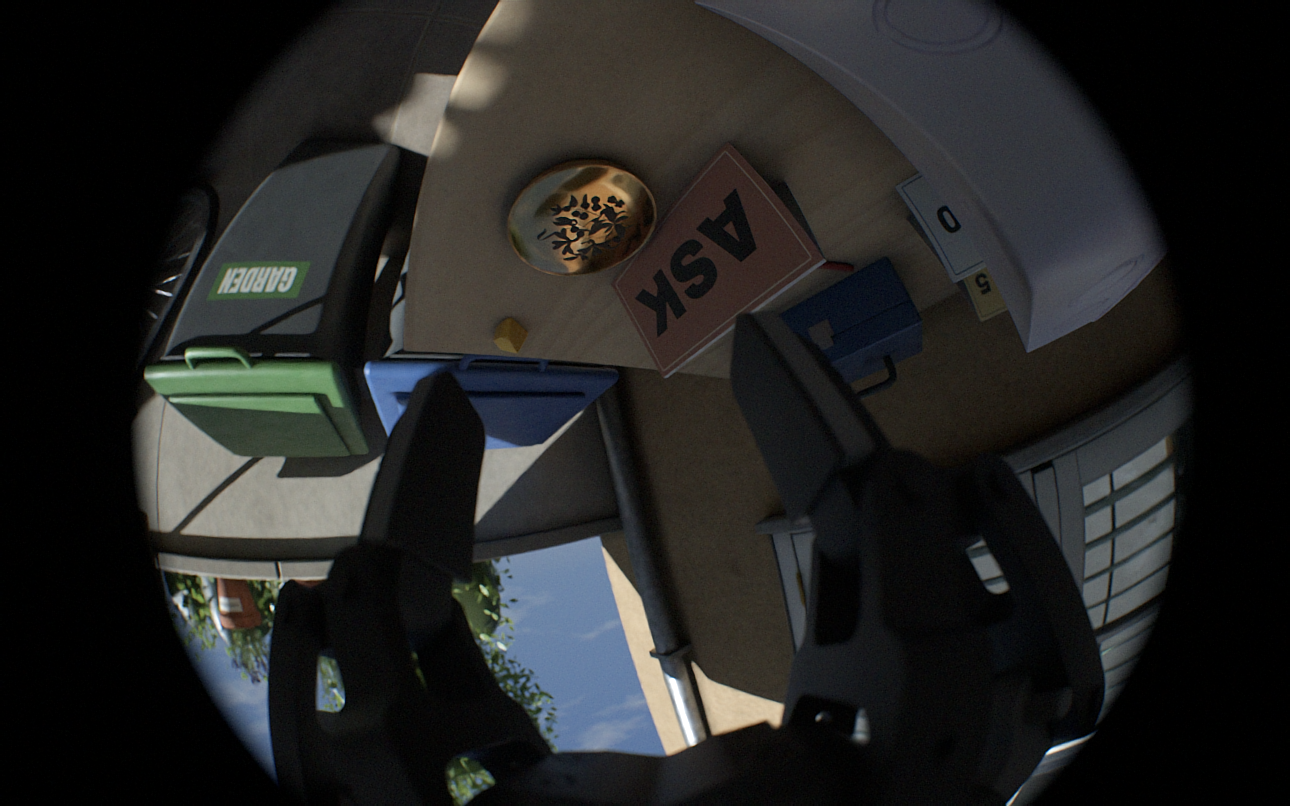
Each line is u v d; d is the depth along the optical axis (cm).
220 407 14.1
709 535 75.2
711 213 14.8
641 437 93.6
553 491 87.7
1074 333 19.3
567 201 13.1
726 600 70.8
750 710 62.4
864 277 25.9
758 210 13.1
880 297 25.0
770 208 12.6
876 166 13.8
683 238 16.7
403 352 34.3
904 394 43.8
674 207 16.2
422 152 45.7
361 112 25.9
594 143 11.3
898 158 12.8
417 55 21.7
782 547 61.5
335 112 20.9
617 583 105.5
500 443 69.1
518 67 6.5
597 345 30.9
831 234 20.8
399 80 24.9
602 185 12.7
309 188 23.6
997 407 31.6
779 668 58.2
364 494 53.0
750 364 6.1
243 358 14.2
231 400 15.2
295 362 21.6
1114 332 12.3
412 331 19.5
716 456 73.7
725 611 70.9
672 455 84.3
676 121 10.9
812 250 12.2
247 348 16.3
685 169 13.9
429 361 35.4
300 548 36.5
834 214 18.5
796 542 59.6
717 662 71.9
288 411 24.8
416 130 39.3
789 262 13.2
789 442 5.0
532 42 5.6
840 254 23.5
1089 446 18.2
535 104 8.4
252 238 15.2
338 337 29.5
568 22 5.1
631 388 96.8
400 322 35.1
